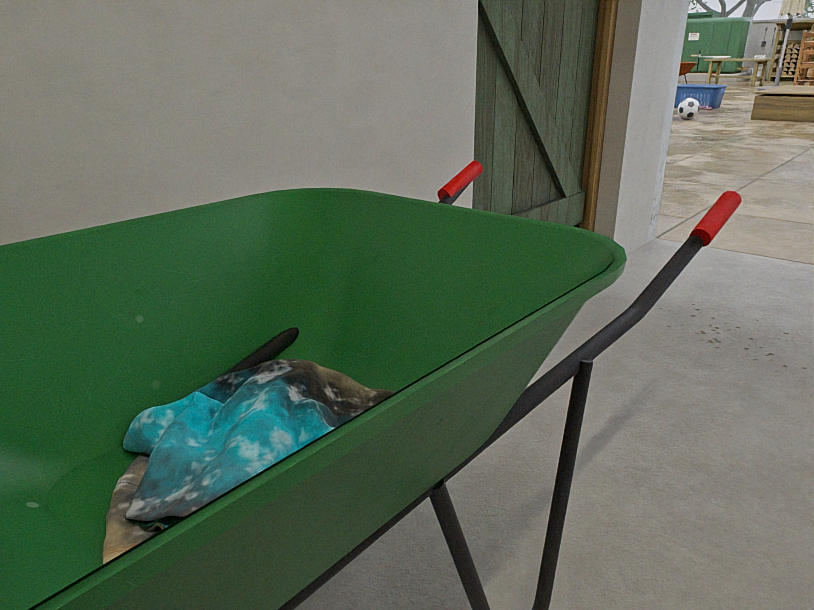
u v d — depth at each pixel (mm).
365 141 1309
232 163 1082
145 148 962
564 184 2259
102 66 889
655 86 2397
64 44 847
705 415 1466
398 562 1059
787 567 1045
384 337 943
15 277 759
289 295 1014
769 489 1224
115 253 844
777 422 1438
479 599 783
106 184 930
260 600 485
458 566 753
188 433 740
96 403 801
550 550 905
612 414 1473
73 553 617
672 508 1176
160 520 635
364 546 635
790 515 1158
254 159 1113
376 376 925
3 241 847
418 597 992
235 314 953
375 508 567
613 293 2185
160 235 890
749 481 1247
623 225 2485
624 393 1561
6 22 794
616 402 1522
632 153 2383
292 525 440
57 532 647
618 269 667
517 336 528
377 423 409
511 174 2015
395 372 915
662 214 3181
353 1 1200
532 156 2088
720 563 1053
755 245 2677
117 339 829
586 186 2415
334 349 988
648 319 1977
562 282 790
